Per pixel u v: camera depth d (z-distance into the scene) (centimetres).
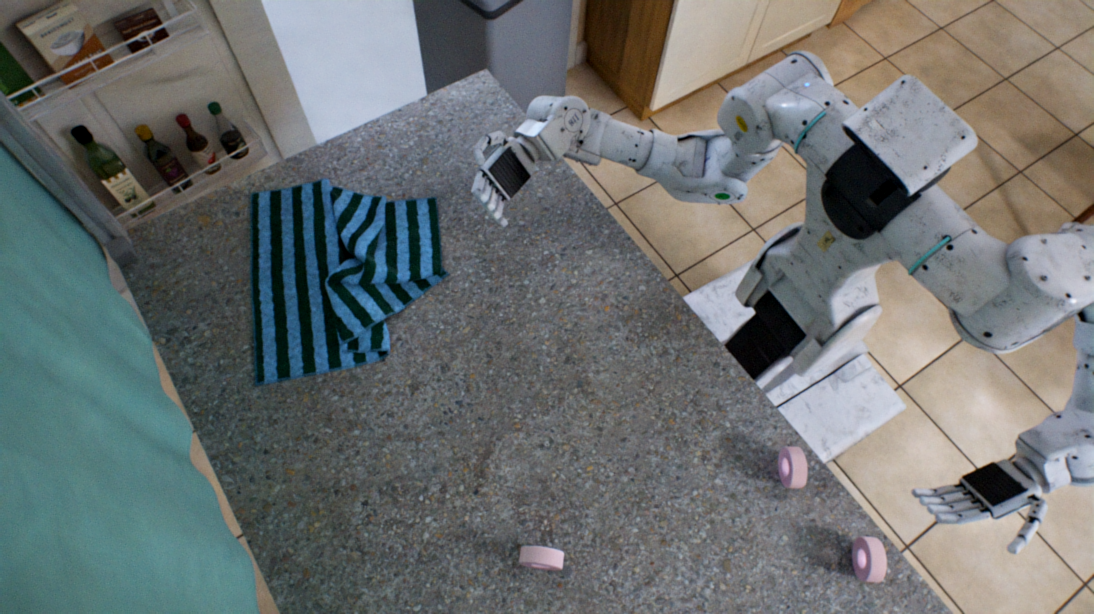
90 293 109.7
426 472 119.4
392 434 122.3
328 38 265.9
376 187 147.2
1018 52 279.9
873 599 113.1
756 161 123.4
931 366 212.1
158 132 161.4
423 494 117.7
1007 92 269.0
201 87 161.0
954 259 88.0
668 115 255.4
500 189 122.4
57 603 56.7
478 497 117.8
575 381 128.6
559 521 116.6
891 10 288.4
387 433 122.3
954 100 265.6
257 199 143.8
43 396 74.4
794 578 114.0
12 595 51.7
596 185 238.7
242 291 134.2
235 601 99.5
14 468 59.5
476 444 122.1
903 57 275.5
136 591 71.9
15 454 60.8
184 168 173.4
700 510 118.5
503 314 134.4
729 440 124.6
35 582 55.6
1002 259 87.0
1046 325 87.5
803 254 115.5
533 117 125.6
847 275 107.7
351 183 147.4
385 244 139.7
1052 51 281.4
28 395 71.6
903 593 113.7
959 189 245.2
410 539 114.2
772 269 128.0
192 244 138.6
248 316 131.7
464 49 205.6
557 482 119.7
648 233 230.4
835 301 116.5
